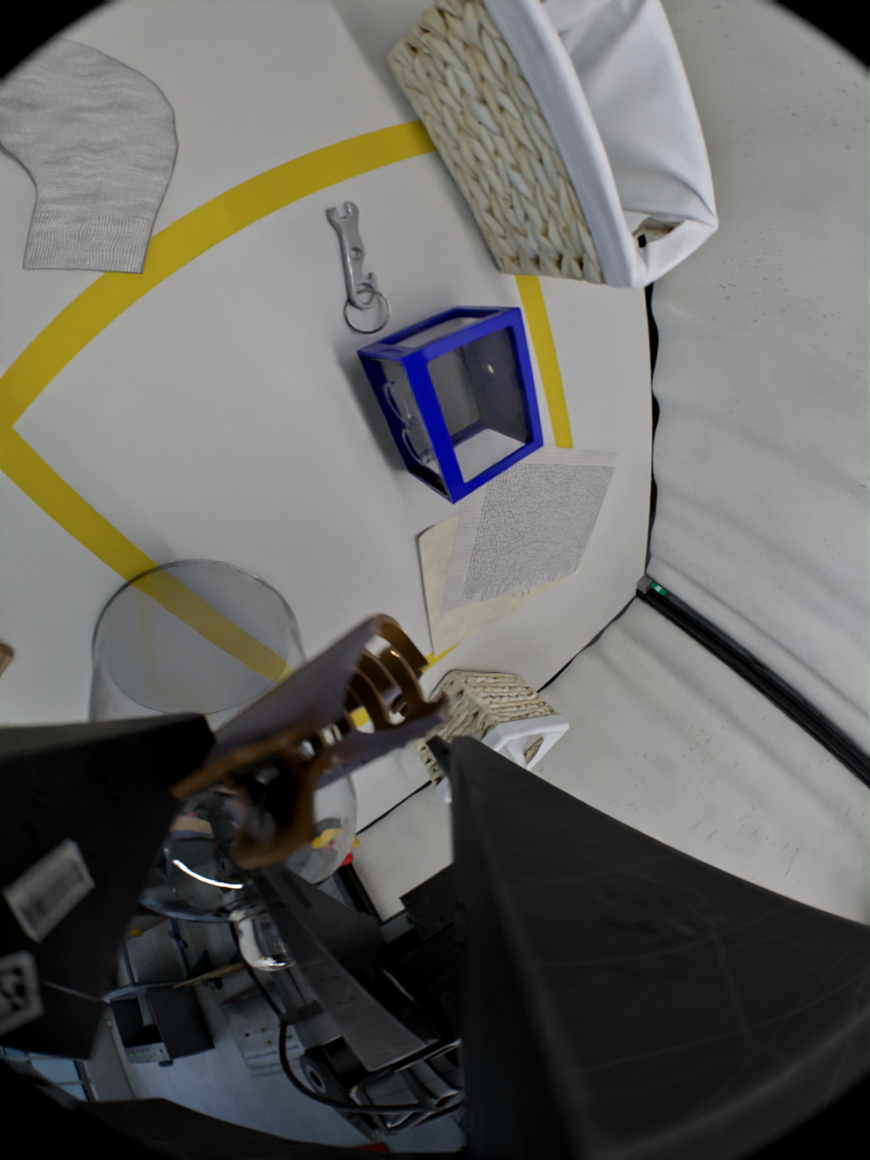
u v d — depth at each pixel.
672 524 0.680
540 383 0.374
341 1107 0.112
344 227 0.196
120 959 1.769
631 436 0.517
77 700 0.261
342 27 0.094
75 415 0.172
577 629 0.770
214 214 0.154
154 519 0.242
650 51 0.088
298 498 0.304
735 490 0.471
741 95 0.115
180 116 0.099
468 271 0.266
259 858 0.065
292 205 0.175
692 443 0.500
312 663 0.089
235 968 1.514
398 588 0.424
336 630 0.406
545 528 0.513
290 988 0.250
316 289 0.220
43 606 0.210
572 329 0.355
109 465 0.203
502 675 0.655
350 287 0.225
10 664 0.204
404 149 0.180
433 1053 0.078
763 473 0.417
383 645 0.461
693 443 0.499
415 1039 0.073
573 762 0.718
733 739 0.613
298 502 0.306
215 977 1.507
